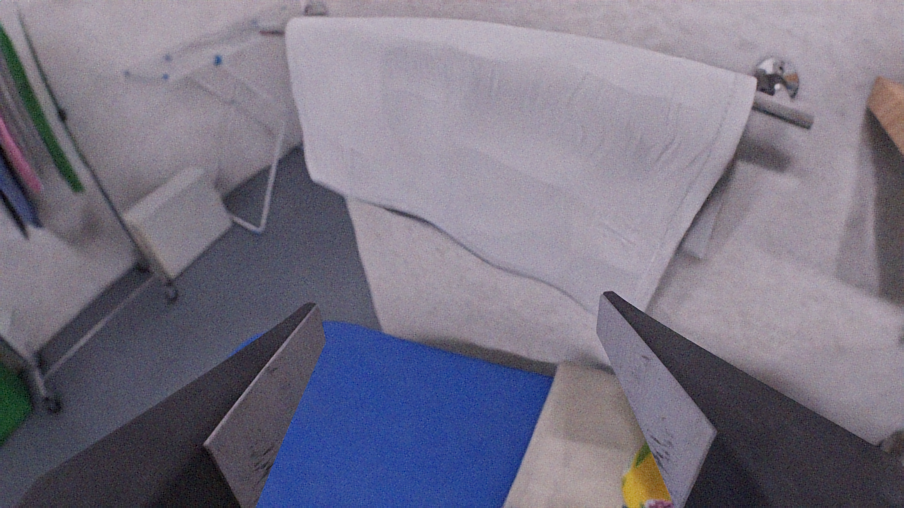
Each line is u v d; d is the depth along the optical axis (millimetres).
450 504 300
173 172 1904
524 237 300
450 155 289
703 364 79
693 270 318
